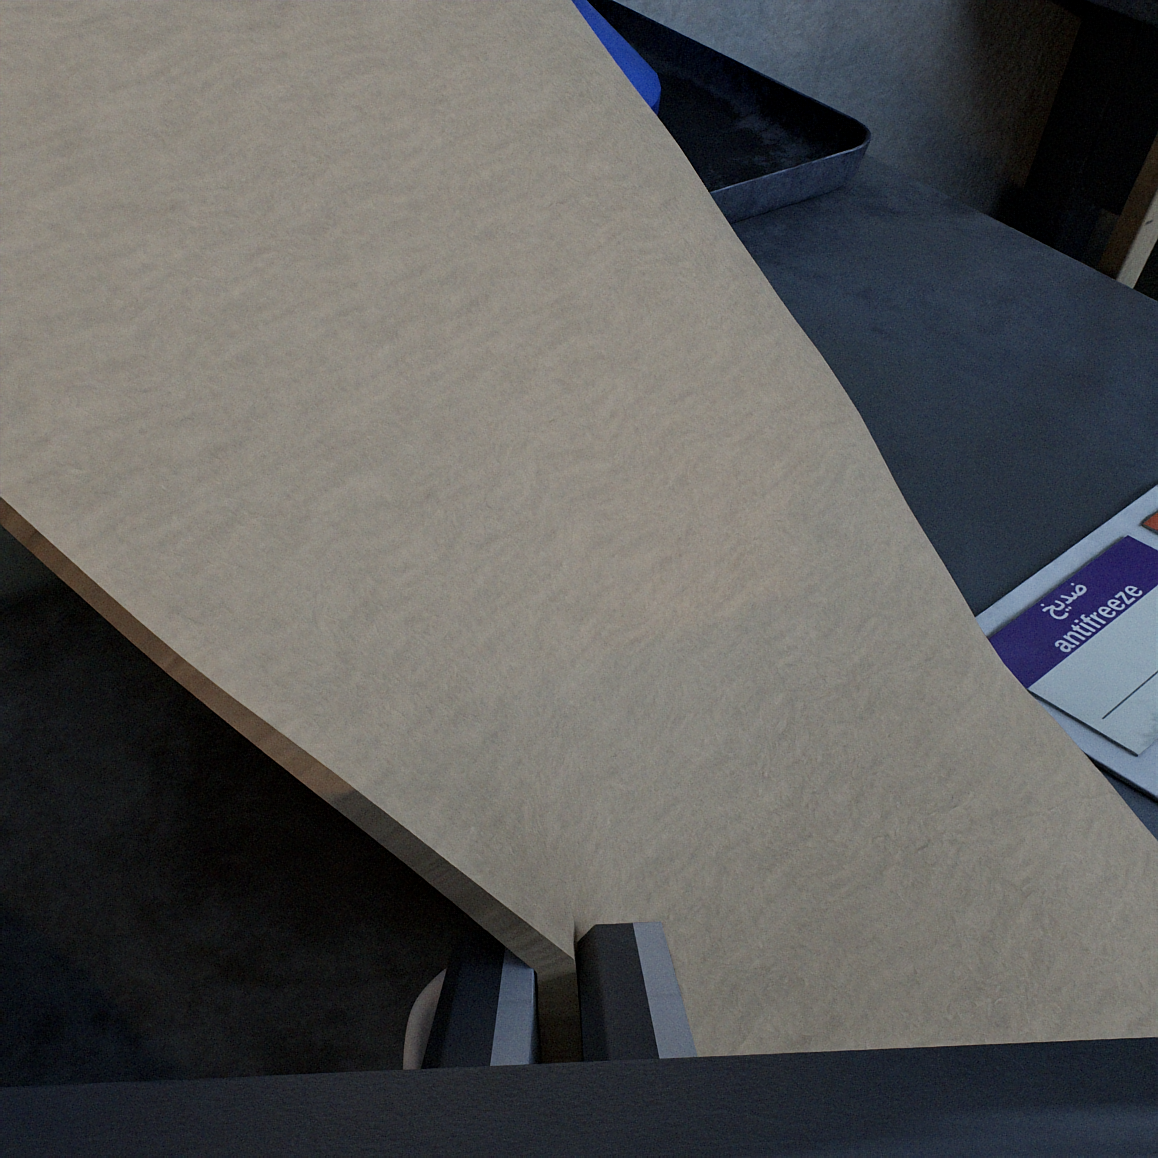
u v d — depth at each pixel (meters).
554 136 0.189
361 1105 0.083
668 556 0.180
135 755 0.243
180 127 0.153
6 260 0.136
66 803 0.235
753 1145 0.077
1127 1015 0.168
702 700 0.178
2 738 0.245
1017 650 0.265
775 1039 0.161
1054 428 0.322
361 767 0.132
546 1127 0.080
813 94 0.786
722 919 0.168
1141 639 0.268
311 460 0.149
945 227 0.391
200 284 0.149
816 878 0.173
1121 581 0.280
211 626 0.132
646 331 0.188
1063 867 0.180
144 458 0.137
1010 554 0.289
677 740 0.175
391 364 0.161
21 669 0.258
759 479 0.192
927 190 0.408
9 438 0.129
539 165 0.185
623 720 0.171
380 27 0.175
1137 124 0.846
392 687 0.142
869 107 0.821
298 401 0.151
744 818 0.175
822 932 0.169
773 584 0.188
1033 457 0.314
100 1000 0.209
